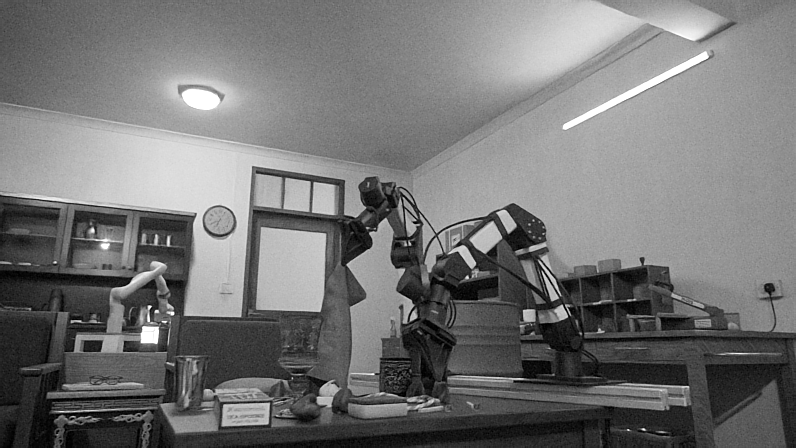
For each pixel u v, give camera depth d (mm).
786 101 2663
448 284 1174
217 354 2809
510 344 2336
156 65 3917
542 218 4203
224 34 3530
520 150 4546
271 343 2954
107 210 4470
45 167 4619
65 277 4442
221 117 4793
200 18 3360
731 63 2942
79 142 4781
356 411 933
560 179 4066
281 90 4291
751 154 2791
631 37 3522
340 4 3221
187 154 5193
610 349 2551
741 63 2891
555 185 4109
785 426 2513
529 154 4432
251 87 4243
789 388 2438
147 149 5034
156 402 2176
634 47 3545
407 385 1280
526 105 4480
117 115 4757
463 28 3458
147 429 2150
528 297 3798
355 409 937
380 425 902
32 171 4568
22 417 1935
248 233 5297
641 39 3490
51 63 3893
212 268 5075
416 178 6254
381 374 1311
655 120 3350
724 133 2935
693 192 3064
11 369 2397
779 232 2628
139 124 4946
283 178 5649
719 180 2932
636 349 2370
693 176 3075
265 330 2960
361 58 3817
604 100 3751
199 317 2925
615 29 3466
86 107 4601
